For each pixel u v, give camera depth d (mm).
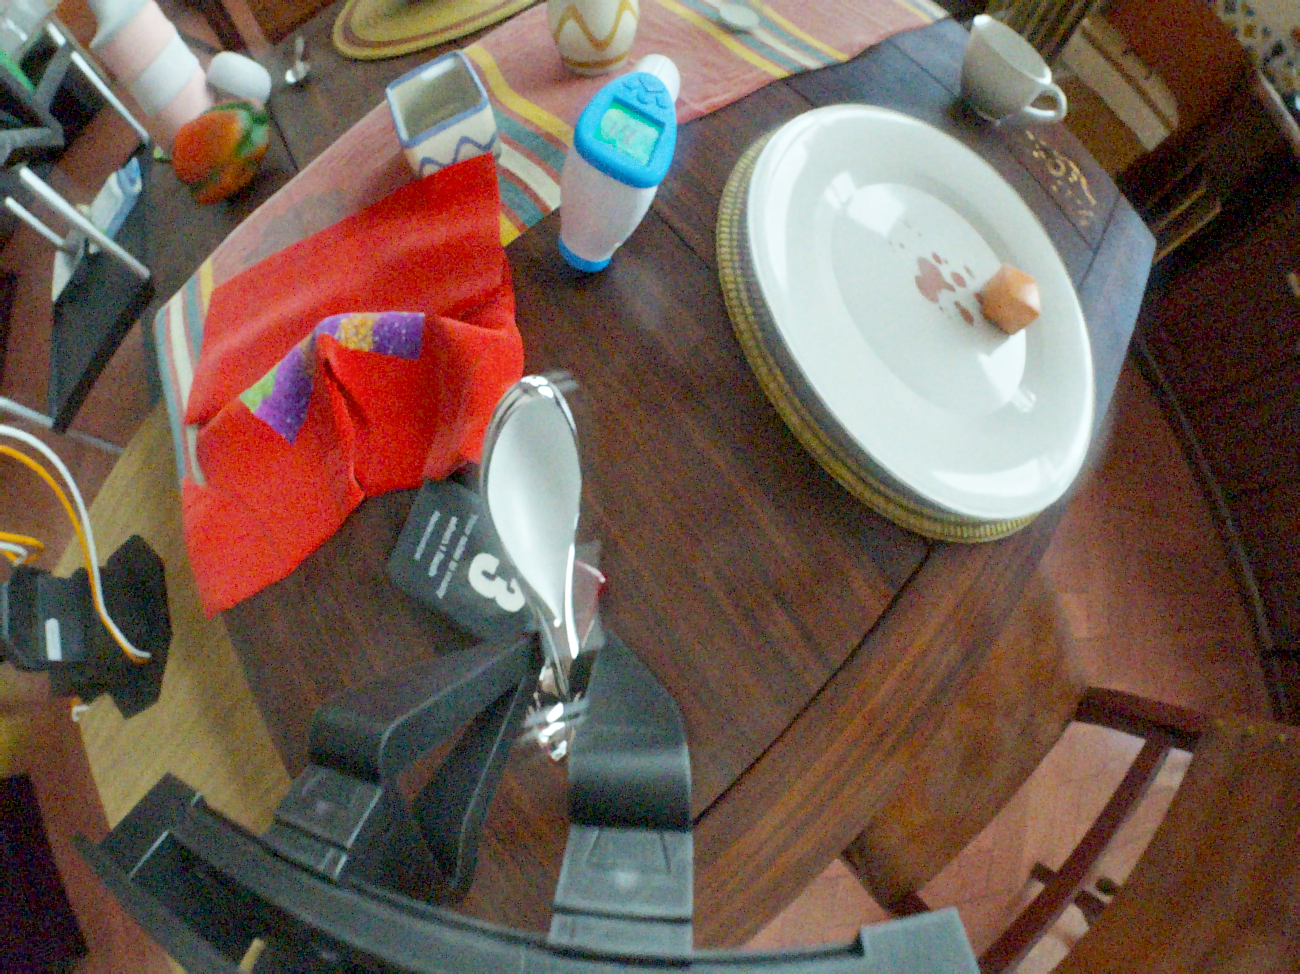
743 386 224
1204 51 459
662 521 211
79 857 724
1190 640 846
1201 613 861
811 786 184
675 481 214
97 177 1486
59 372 549
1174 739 280
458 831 86
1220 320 679
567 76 278
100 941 655
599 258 222
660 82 182
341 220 255
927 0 326
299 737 189
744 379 225
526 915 173
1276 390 557
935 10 322
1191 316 774
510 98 274
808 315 208
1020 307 196
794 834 179
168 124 232
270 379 208
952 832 413
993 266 230
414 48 295
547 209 248
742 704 193
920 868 406
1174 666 835
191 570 378
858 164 238
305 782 61
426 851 73
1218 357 729
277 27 480
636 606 203
